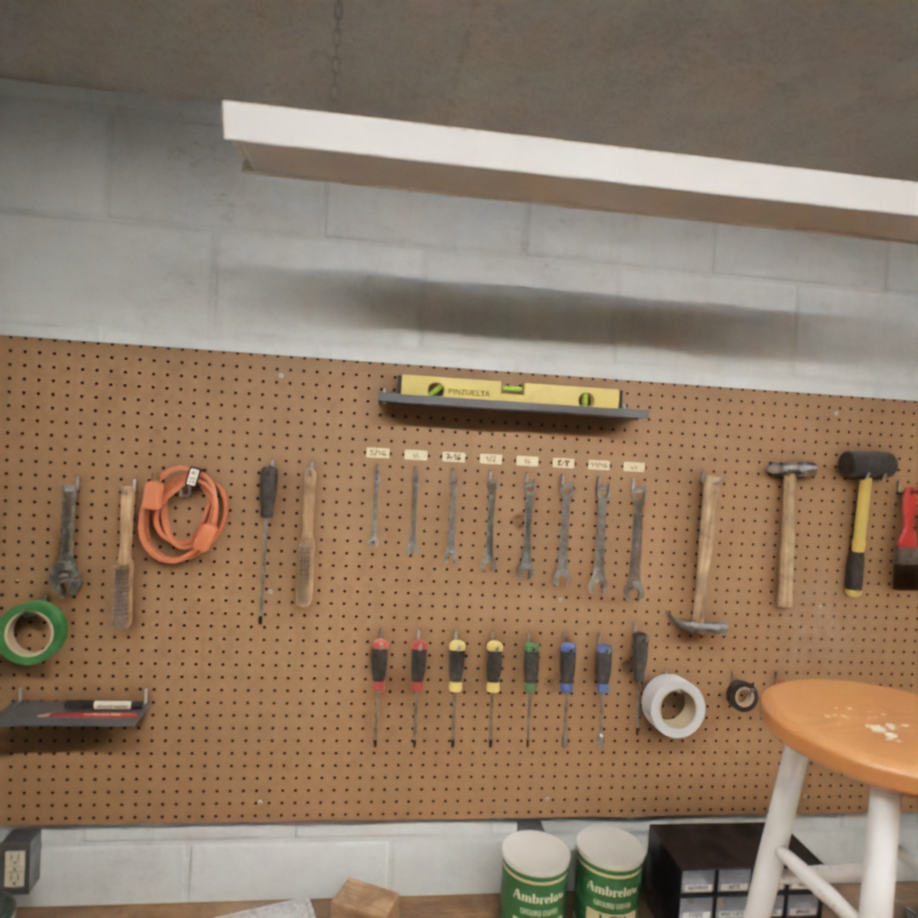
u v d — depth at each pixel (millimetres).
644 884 1472
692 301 1424
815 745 852
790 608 1463
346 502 1332
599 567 1356
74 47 1117
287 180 1309
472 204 1356
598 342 1403
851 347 1475
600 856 1307
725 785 1463
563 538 1346
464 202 1354
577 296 1393
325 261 1326
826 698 997
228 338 1311
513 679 1392
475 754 1389
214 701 1317
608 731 1423
